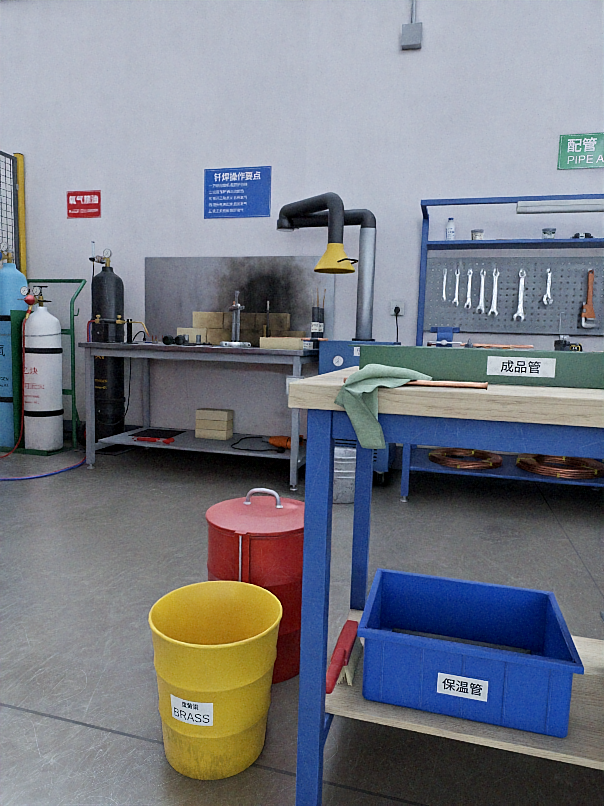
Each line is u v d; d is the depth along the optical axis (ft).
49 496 9.362
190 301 12.957
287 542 4.397
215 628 4.165
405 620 4.303
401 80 11.296
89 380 11.099
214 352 10.366
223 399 13.033
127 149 13.025
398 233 11.617
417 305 11.664
